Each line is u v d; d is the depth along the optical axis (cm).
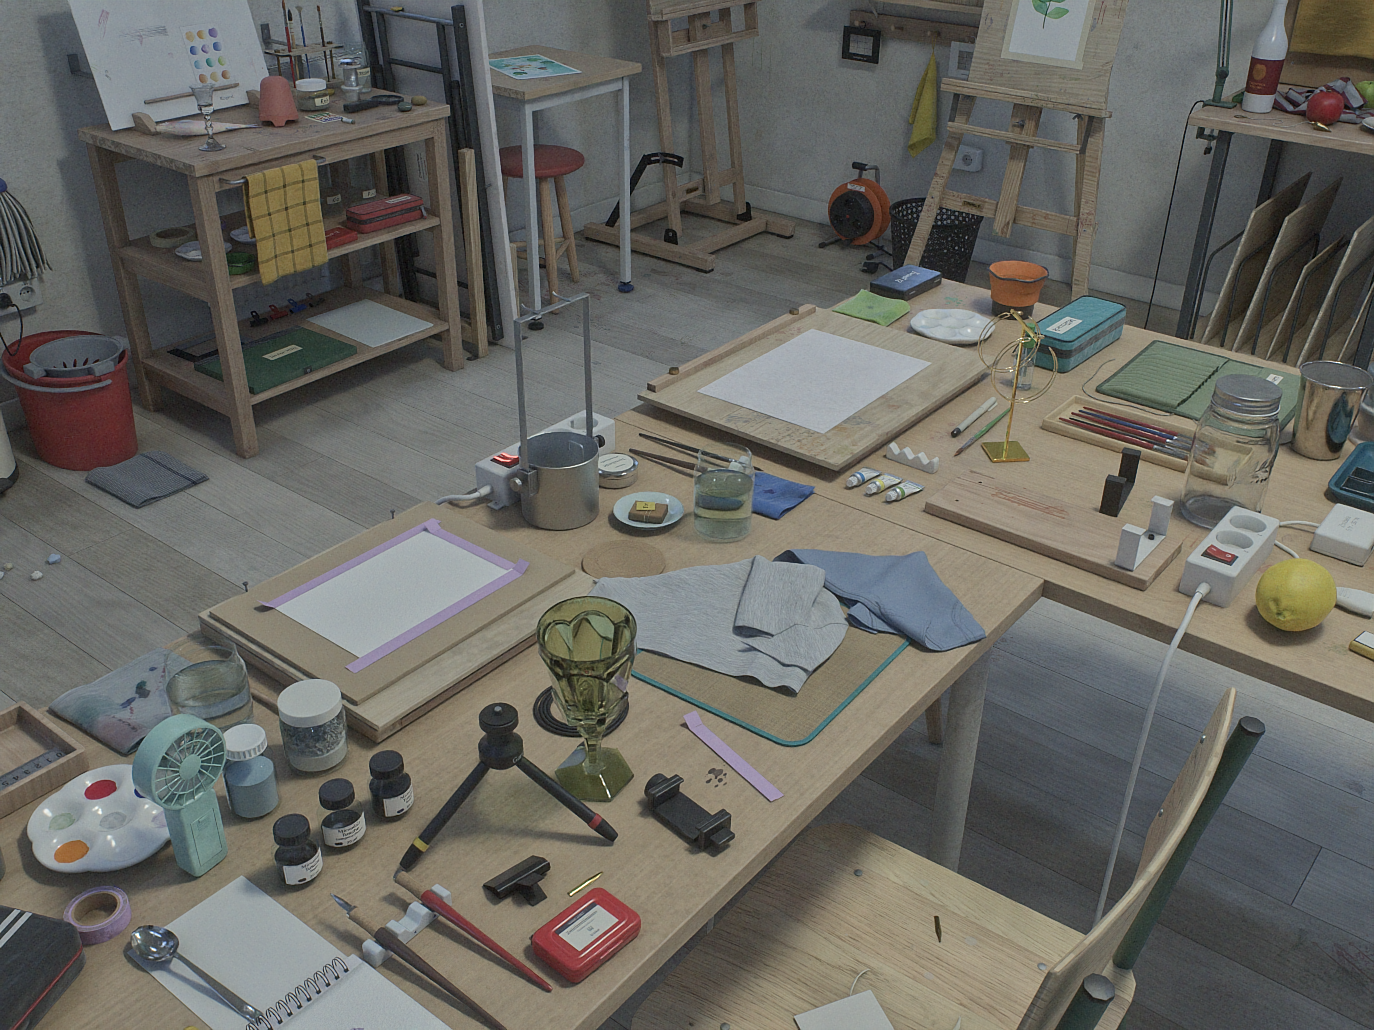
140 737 121.7
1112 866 154.0
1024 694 251.1
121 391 319.4
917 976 136.1
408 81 366.4
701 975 136.7
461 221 373.9
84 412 314.4
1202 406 189.0
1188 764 123.0
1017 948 139.5
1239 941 199.4
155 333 365.9
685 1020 131.5
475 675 130.8
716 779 119.5
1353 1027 186.2
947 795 162.0
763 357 195.4
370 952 100.2
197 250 325.7
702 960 138.7
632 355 388.8
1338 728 243.4
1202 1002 189.6
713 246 463.3
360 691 124.6
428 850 111.4
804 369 191.8
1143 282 429.0
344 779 110.8
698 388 185.9
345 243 334.4
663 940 103.3
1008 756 235.5
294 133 315.1
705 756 122.2
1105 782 229.9
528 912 105.6
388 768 112.1
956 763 159.2
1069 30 351.1
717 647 135.6
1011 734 240.8
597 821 111.5
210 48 327.4
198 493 314.3
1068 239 440.9
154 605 273.4
